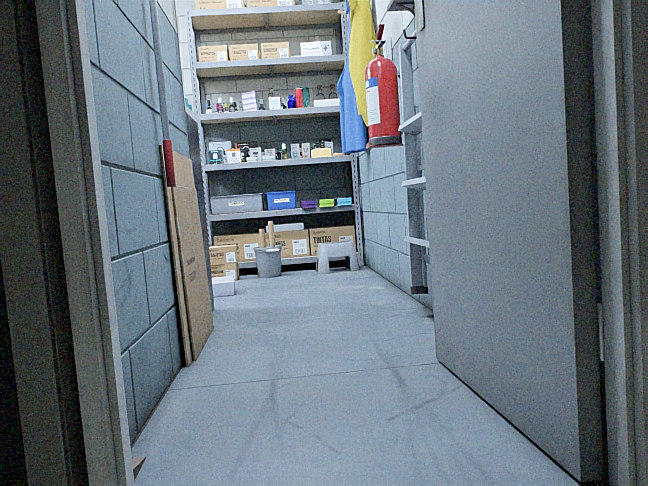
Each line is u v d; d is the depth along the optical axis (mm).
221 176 4301
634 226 756
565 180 842
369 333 1979
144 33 1597
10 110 671
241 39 4246
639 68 734
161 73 1613
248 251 3988
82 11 711
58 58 672
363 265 4018
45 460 704
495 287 1135
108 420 719
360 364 1613
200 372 1654
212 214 3947
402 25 2392
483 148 1137
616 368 805
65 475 709
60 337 725
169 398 1441
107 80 1198
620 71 753
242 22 4104
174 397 1445
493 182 1102
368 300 2629
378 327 2061
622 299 777
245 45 3888
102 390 706
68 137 679
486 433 1091
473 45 1143
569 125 829
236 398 1402
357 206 3984
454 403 1259
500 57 1025
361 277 3430
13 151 675
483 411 1201
